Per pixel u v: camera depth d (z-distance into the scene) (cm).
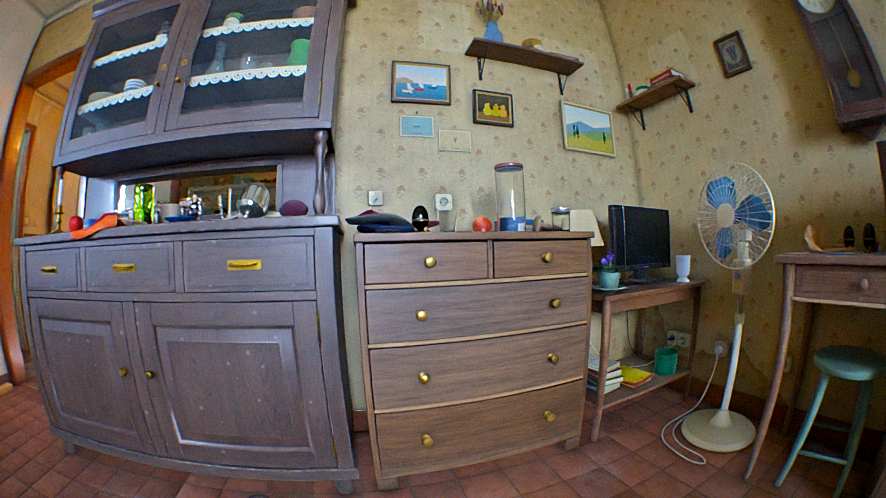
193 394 74.9
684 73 123.6
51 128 147.6
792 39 58.0
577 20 163.6
